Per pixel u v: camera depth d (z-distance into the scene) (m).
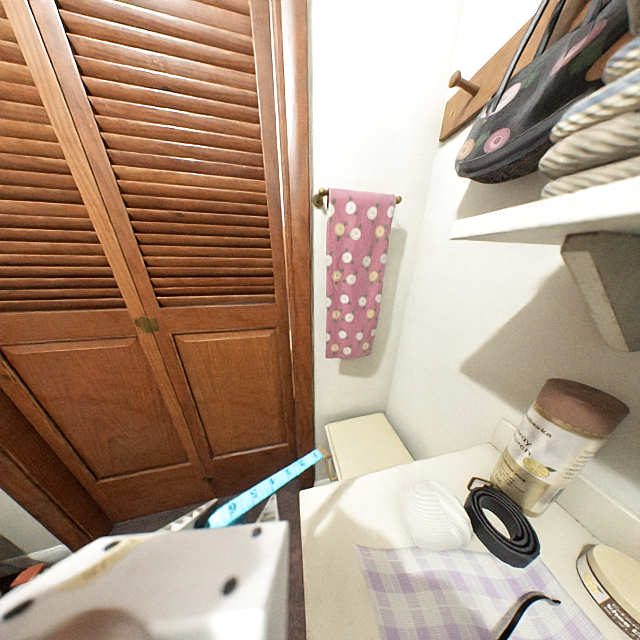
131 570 0.078
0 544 0.643
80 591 0.070
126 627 0.054
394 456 0.598
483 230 0.157
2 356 0.497
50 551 0.695
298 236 0.477
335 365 0.680
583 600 0.205
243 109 0.424
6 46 0.328
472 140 0.311
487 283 0.382
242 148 0.454
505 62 0.318
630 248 0.145
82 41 0.344
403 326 0.677
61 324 0.496
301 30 0.346
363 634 0.184
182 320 0.560
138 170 0.422
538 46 0.264
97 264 0.475
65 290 0.472
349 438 0.658
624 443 0.233
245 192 0.480
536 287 0.307
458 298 0.450
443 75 0.432
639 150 0.108
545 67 0.234
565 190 0.135
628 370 0.227
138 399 0.623
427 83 0.431
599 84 0.187
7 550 0.659
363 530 0.256
